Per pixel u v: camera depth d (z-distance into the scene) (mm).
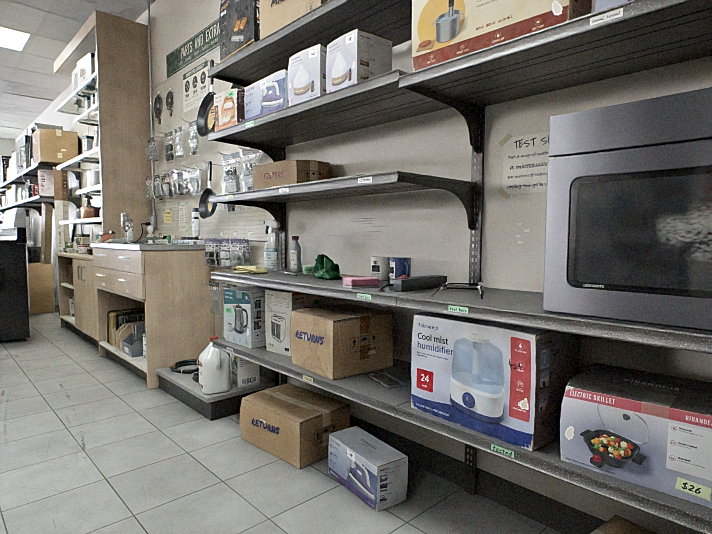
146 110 3891
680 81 1226
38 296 5704
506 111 1588
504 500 1657
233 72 2213
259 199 2308
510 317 1133
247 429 2163
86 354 3755
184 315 3041
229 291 2251
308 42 1870
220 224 3070
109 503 1665
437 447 1870
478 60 1164
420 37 1311
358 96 1585
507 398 1168
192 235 3391
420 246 1887
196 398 2533
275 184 2219
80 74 4086
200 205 3010
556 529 1523
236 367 2566
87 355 3724
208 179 2942
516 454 1138
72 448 2094
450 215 1774
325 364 1705
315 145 2349
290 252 2550
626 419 984
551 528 1535
